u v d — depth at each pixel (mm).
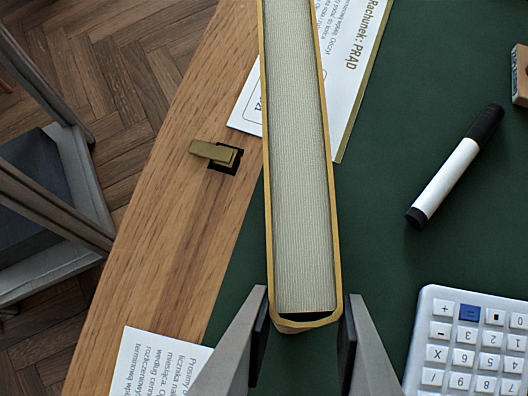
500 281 327
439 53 390
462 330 304
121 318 335
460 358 297
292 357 320
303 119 147
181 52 1284
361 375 90
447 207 347
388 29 400
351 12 406
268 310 127
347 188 356
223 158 360
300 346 322
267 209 136
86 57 1302
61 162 1029
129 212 360
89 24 1342
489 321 304
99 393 318
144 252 350
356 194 354
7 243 876
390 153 363
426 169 357
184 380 318
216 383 78
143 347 326
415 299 327
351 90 381
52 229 728
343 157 364
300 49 155
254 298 126
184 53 1283
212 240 350
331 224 134
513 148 359
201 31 1303
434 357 298
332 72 387
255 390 314
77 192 1010
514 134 363
